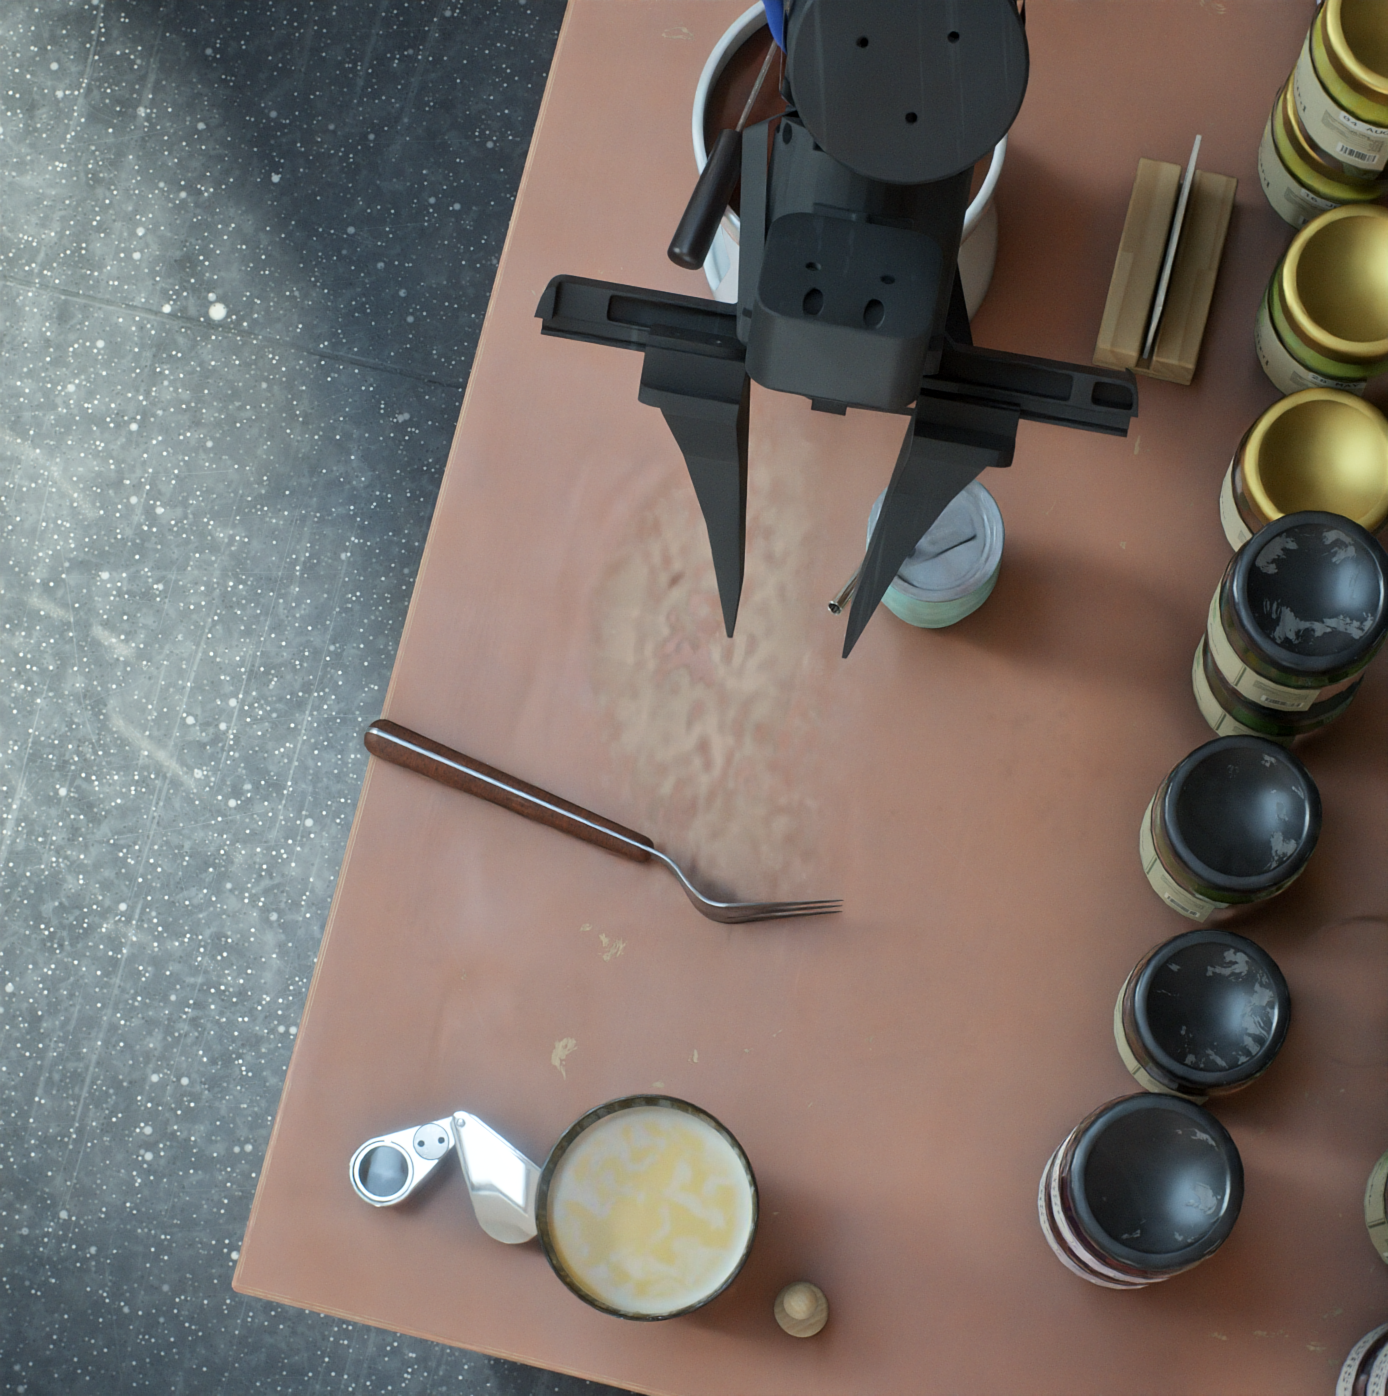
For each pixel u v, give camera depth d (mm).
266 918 2498
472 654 1555
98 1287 2459
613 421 1570
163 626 2534
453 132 2588
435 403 2555
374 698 2521
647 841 1524
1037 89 1589
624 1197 1405
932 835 1535
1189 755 1433
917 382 1026
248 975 2491
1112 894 1528
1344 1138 1508
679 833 1539
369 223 2579
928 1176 1511
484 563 1561
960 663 1547
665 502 1563
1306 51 1427
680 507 1563
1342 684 1417
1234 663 1413
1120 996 1487
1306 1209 1504
